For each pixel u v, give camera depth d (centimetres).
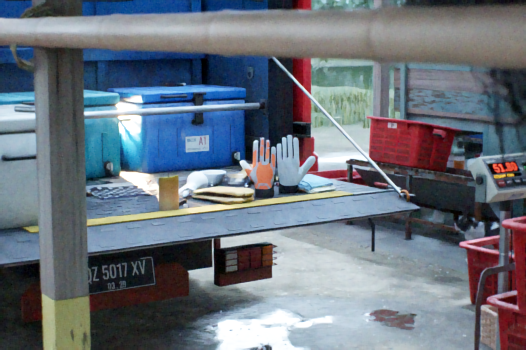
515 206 684.5
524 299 342.7
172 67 542.0
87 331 241.1
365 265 610.1
